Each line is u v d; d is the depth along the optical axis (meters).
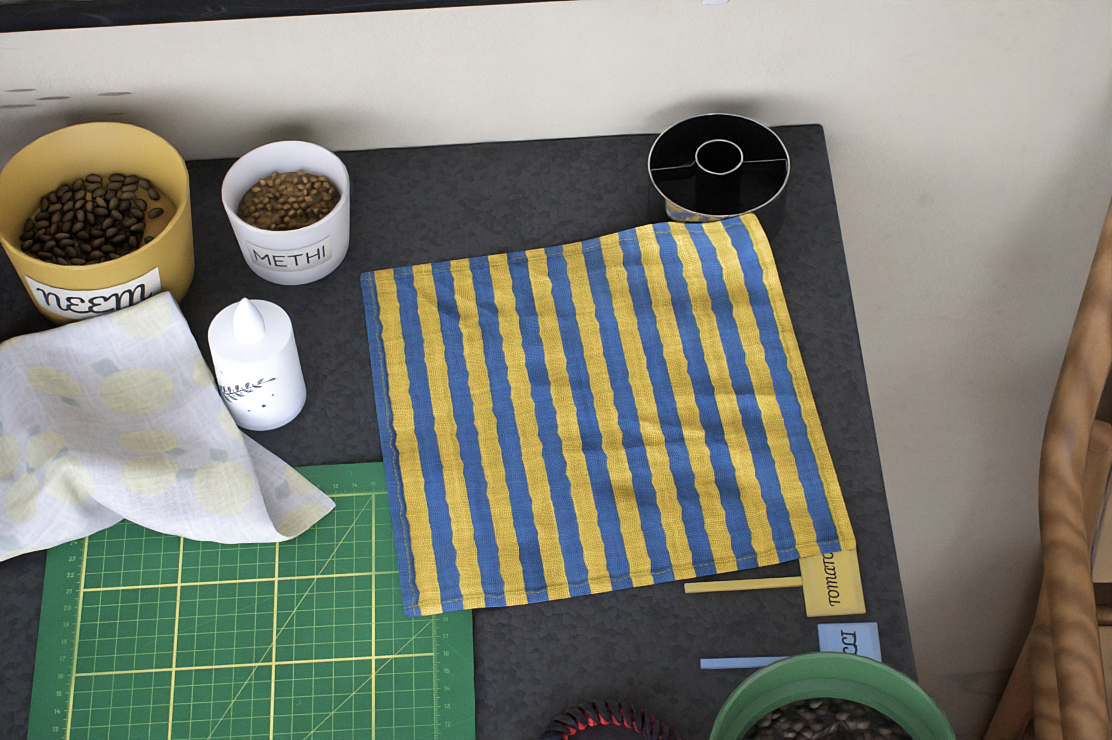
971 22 1.286
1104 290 1.326
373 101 1.312
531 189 1.317
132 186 1.274
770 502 1.171
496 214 1.306
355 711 1.102
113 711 1.106
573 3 1.259
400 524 1.168
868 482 1.181
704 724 1.095
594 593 1.144
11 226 1.245
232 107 1.310
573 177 1.322
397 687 1.110
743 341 1.240
